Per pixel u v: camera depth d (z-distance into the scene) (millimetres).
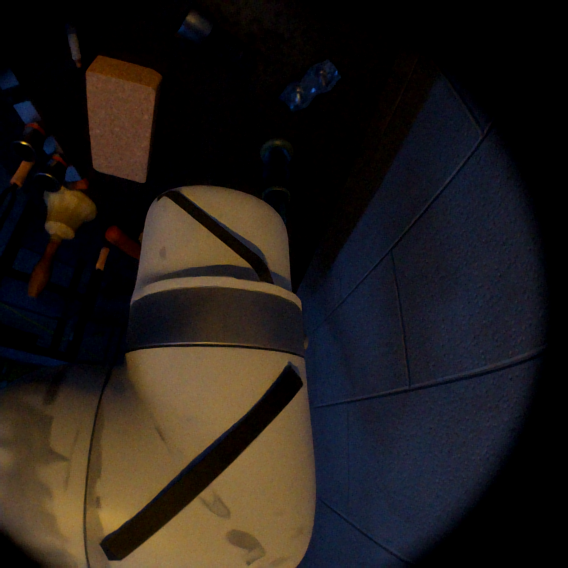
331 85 224
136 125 258
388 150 425
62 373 92
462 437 233
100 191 390
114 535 66
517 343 188
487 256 228
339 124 269
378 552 325
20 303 1928
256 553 74
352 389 499
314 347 767
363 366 466
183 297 95
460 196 265
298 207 387
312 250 477
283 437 87
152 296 101
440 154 296
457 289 266
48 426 74
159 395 87
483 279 232
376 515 354
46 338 6256
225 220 119
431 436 278
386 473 351
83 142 314
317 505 592
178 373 88
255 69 230
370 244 480
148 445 78
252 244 120
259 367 90
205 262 111
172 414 83
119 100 235
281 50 212
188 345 92
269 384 90
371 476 389
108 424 79
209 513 74
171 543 69
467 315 249
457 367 255
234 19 193
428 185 321
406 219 370
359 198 539
